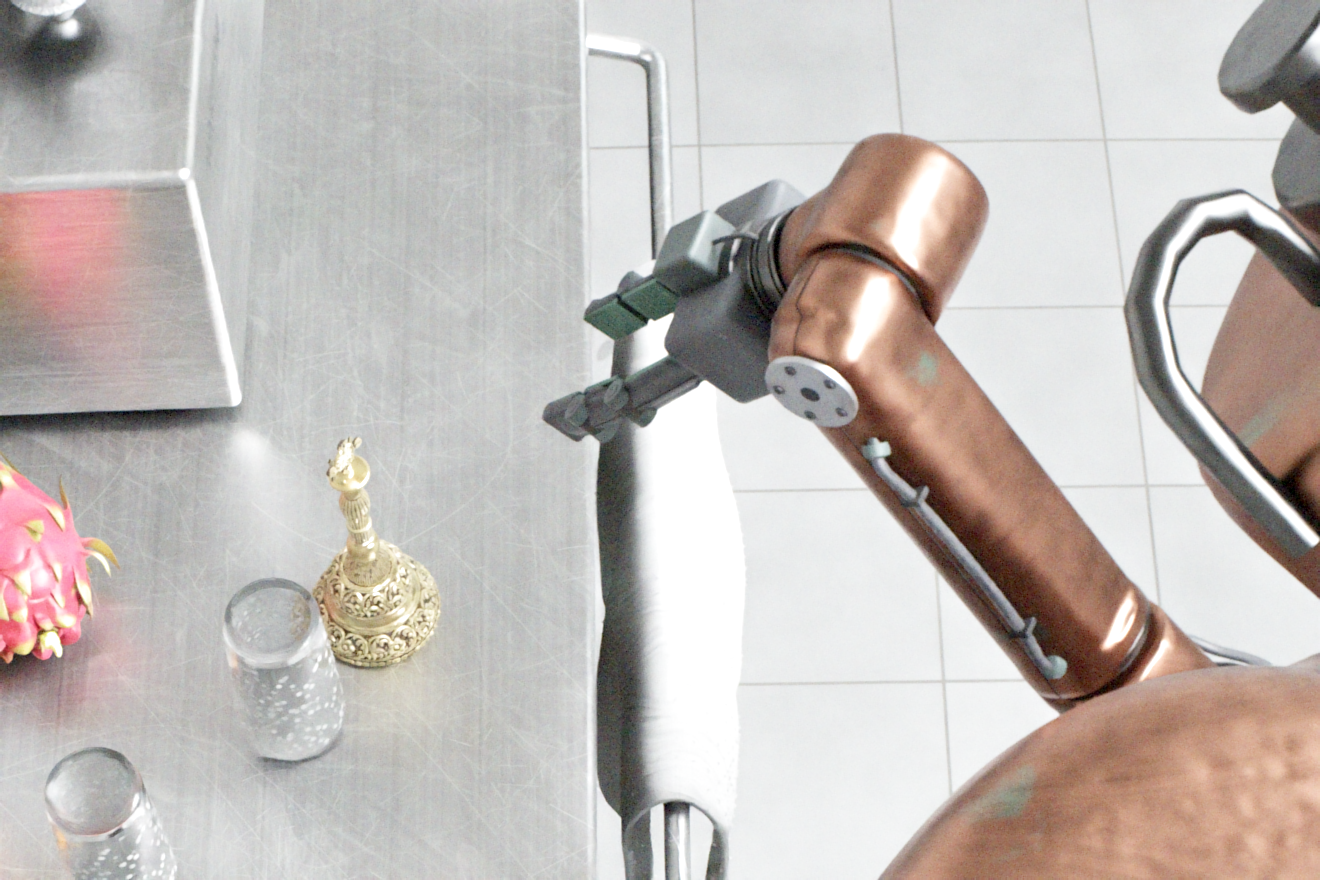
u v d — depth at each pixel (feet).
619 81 10.076
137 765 5.799
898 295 4.711
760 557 9.243
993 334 9.496
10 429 6.157
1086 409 9.344
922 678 9.010
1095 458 9.266
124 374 5.965
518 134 6.338
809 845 8.822
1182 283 9.506
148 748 5.812
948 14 10.060
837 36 10.066
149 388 6.005
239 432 6.093
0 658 5.932
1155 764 3.707
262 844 5.700
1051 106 9.854
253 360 6.164
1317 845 3.627
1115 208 9.654
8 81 5.556
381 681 5.819
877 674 9.032
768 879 8.791
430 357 6.121
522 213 6.249
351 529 5.595
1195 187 9.659
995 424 4.865
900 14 10.080
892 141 4.793
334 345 6.158
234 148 5.978
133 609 5.946
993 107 9.875
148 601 5.950
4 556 5.697
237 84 6.033
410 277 6.210
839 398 4.714
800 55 10.047
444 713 5.775
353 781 5.735
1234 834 3.648
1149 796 3.686
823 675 9.050
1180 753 3.709
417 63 6.448
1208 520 9.132
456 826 5.672
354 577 5.720
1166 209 9.633
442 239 6.242
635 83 10.065
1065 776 3.725
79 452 6.115
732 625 6.607
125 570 5.985
